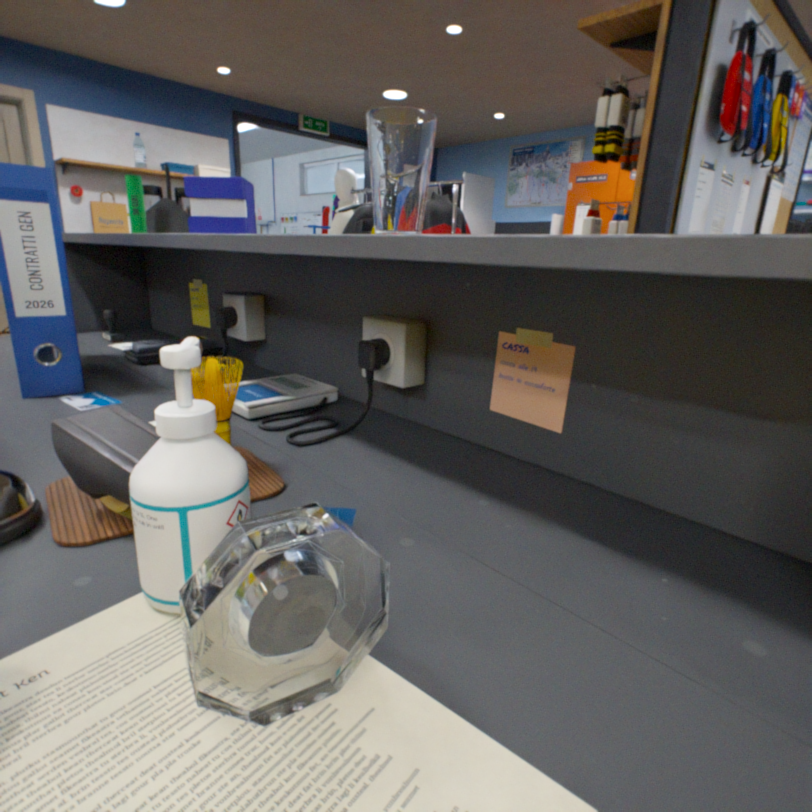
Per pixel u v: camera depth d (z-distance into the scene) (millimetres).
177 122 4224
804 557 409
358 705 262
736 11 1496
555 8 2695
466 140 5817
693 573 387
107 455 385
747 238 235
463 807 216
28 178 688
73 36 3339
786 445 405
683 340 445
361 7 2763
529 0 2622
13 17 3101
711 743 251
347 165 7725
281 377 821
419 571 375
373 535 421
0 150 3601
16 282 706
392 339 651
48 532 408
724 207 1821
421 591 353
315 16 2892
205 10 2880
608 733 254
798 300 384
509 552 404
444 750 240
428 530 431
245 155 8730
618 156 1722
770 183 2083
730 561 405
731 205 1871
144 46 3446
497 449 613
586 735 252
